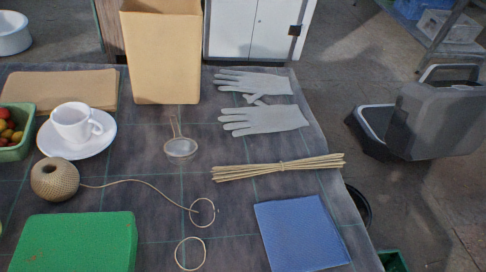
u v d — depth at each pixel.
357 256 0.562
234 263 0.524
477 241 1.540
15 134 0.615
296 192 0.643
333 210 0.624
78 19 2.537
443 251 1.477
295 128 0.773
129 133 0.697
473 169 1.902
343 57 2.665
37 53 2.146
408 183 1.753
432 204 1.670
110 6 1.830
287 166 0.669
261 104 0.818
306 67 2.470
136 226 0.547
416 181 1.772
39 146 0.609
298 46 2.230
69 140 0.623
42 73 0.778
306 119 0.809
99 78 0.792
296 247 0.550
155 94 0.749
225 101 0.818
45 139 0.633
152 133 0.706
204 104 0.798
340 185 0.670
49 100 0.713
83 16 2.581
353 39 2.936
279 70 0.951
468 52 2.585
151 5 0.678
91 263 0.429
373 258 0.560
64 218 0.467
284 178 0.665
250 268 0.522
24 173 0.591
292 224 0.582
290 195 0.636
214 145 0.705
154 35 0.633
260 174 0.664
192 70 0.712
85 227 0.463
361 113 1.903
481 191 1.784
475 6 4.157
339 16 3.275
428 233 1.537
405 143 1.555
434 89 1.449
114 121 0.682
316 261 0.537
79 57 2.175
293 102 0.853
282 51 2.238
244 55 2.216
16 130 0.659
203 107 0.790
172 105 0.780
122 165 0.634
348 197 0.649
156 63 0.684
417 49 2.976
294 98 0.866
